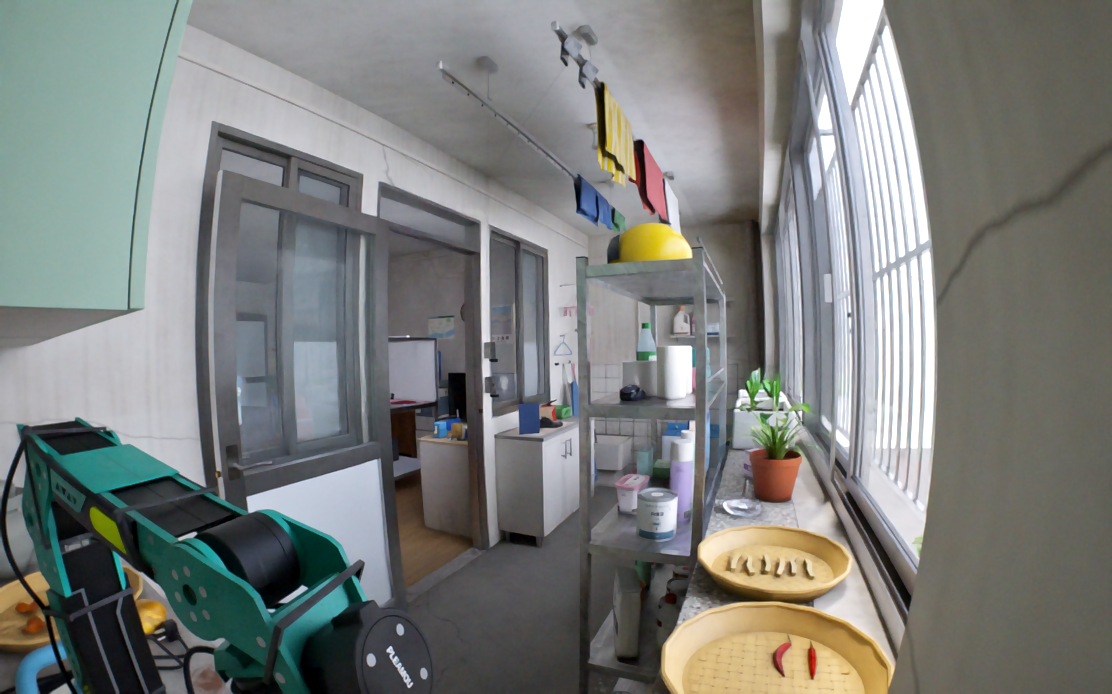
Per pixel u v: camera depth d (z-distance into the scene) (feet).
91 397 3.259
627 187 10.894
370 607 0.639
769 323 12.104
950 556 0.651
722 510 3.659
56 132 0.786
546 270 12.896
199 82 4.035
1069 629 0.299
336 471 5.939
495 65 5.614
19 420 2.610
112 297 0.994
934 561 0.719
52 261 0.827
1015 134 0.422
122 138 0.964
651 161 7.359
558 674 5.558
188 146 4.060
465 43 5.110
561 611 7.268
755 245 13.342
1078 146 0.304
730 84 5.984
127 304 1.038
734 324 14.038
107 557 0.914
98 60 0.845
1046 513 0.386
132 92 0.963
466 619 6.984
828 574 2.327
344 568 0.759
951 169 0.644
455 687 5.232
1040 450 0.415
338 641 0.592
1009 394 0.503
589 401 3.693
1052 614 0.334
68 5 0.724
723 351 5.723
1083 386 0.335
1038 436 0.422
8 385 2.533
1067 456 0.357
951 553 0.649
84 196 0.889
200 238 4.341
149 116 1.036
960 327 0.676
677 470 3.993
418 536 10.550
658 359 3.944
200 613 0.582
